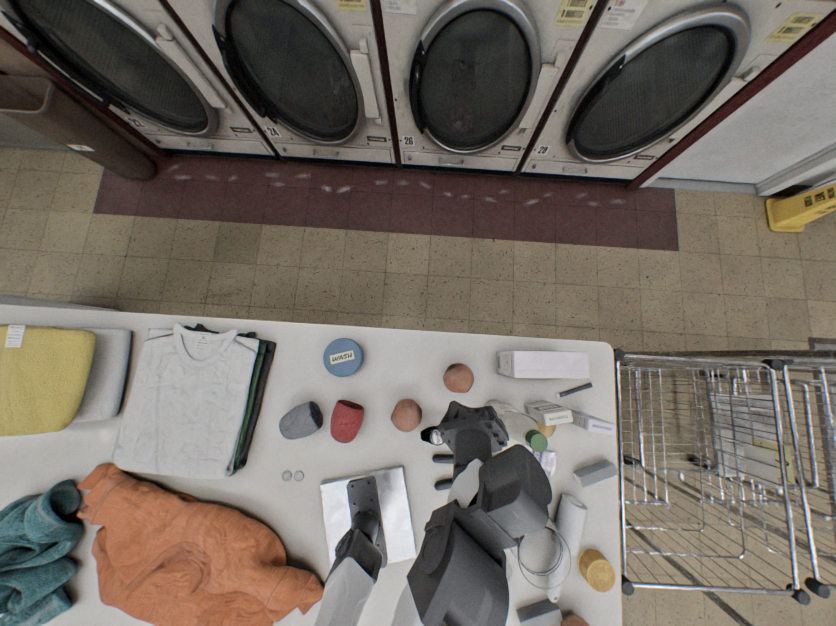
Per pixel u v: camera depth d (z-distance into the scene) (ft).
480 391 1.809
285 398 1.788
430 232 4.957
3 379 1.393
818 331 4.784
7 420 1.371
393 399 1.795
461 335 1.861
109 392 1.678
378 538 1.611
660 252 4.957
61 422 1.467
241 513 1.638
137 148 4.955
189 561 1.584
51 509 1.516
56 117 3.677
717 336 4.749
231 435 1.582
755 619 4.133
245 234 4.908
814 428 4.546
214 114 3.969
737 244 4.998
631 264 4.918
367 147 4.548
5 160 5.056
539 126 3.954
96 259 4.809
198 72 3.375
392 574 1.649
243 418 1.638
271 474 1.721
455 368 1.634
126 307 4.696
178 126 4.270
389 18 2.761
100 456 1.724
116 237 4.871
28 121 3.709
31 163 5.053
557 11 2.616
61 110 3.712
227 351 1.683
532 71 3.071
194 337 1.698
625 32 2.744
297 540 1.670
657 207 5.083
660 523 4.310
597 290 4.840
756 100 3.351
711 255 4.961
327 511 1.659
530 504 0.628
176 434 1.604
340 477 1.724
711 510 4.346
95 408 1.627
